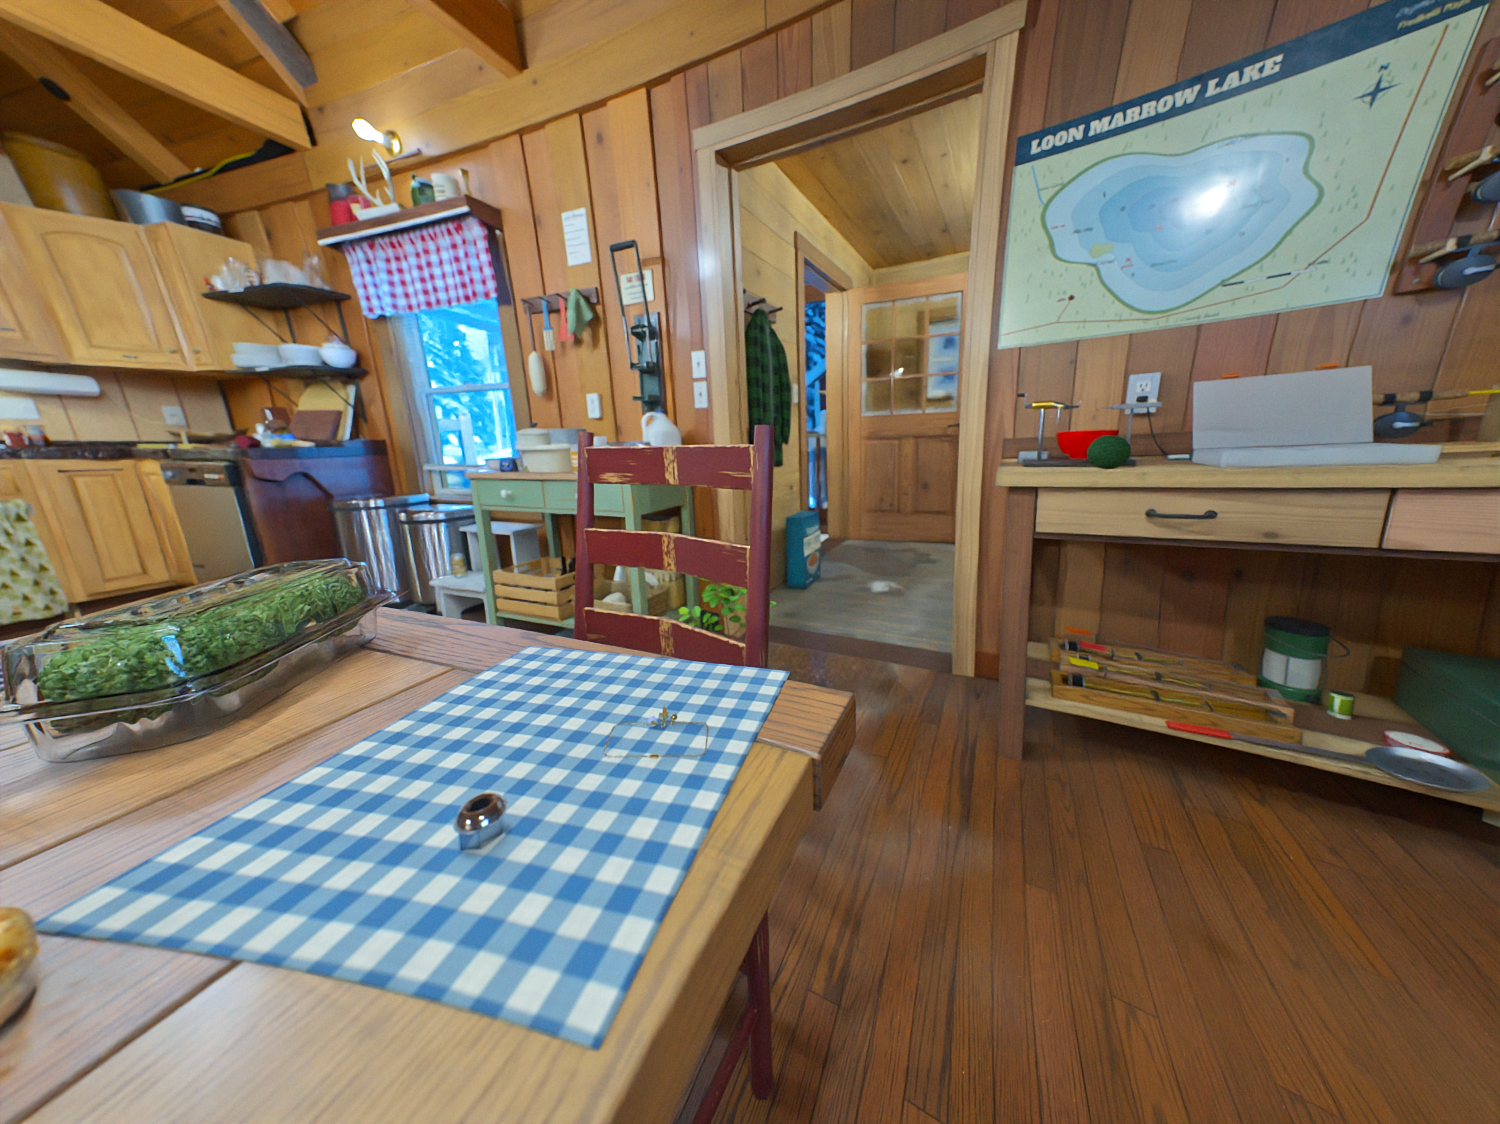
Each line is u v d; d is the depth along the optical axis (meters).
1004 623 1.466
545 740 0.373
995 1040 0.886
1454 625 1.490
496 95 2.460
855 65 1.827
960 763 1.510
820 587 3.168
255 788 0.353
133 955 0.256
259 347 3.352
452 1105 0.188
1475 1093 0.899
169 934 0.261
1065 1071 0.857
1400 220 1.401
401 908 0.255
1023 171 1.669
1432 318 1.408
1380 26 1.378
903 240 4.159
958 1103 0.819
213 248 3.388
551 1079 0.190
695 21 2.008
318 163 3.055
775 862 0.293
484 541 2.483
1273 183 1.465
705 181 2.109
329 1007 0.221
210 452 2.960
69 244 3.274
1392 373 1.444
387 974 0.228
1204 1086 0.858
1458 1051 0.943
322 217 3.187
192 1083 0.207
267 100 2.916
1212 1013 0.943
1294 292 1.479
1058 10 1.591
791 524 3.100
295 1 2.874
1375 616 1.538
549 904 0.249
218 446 3.395
